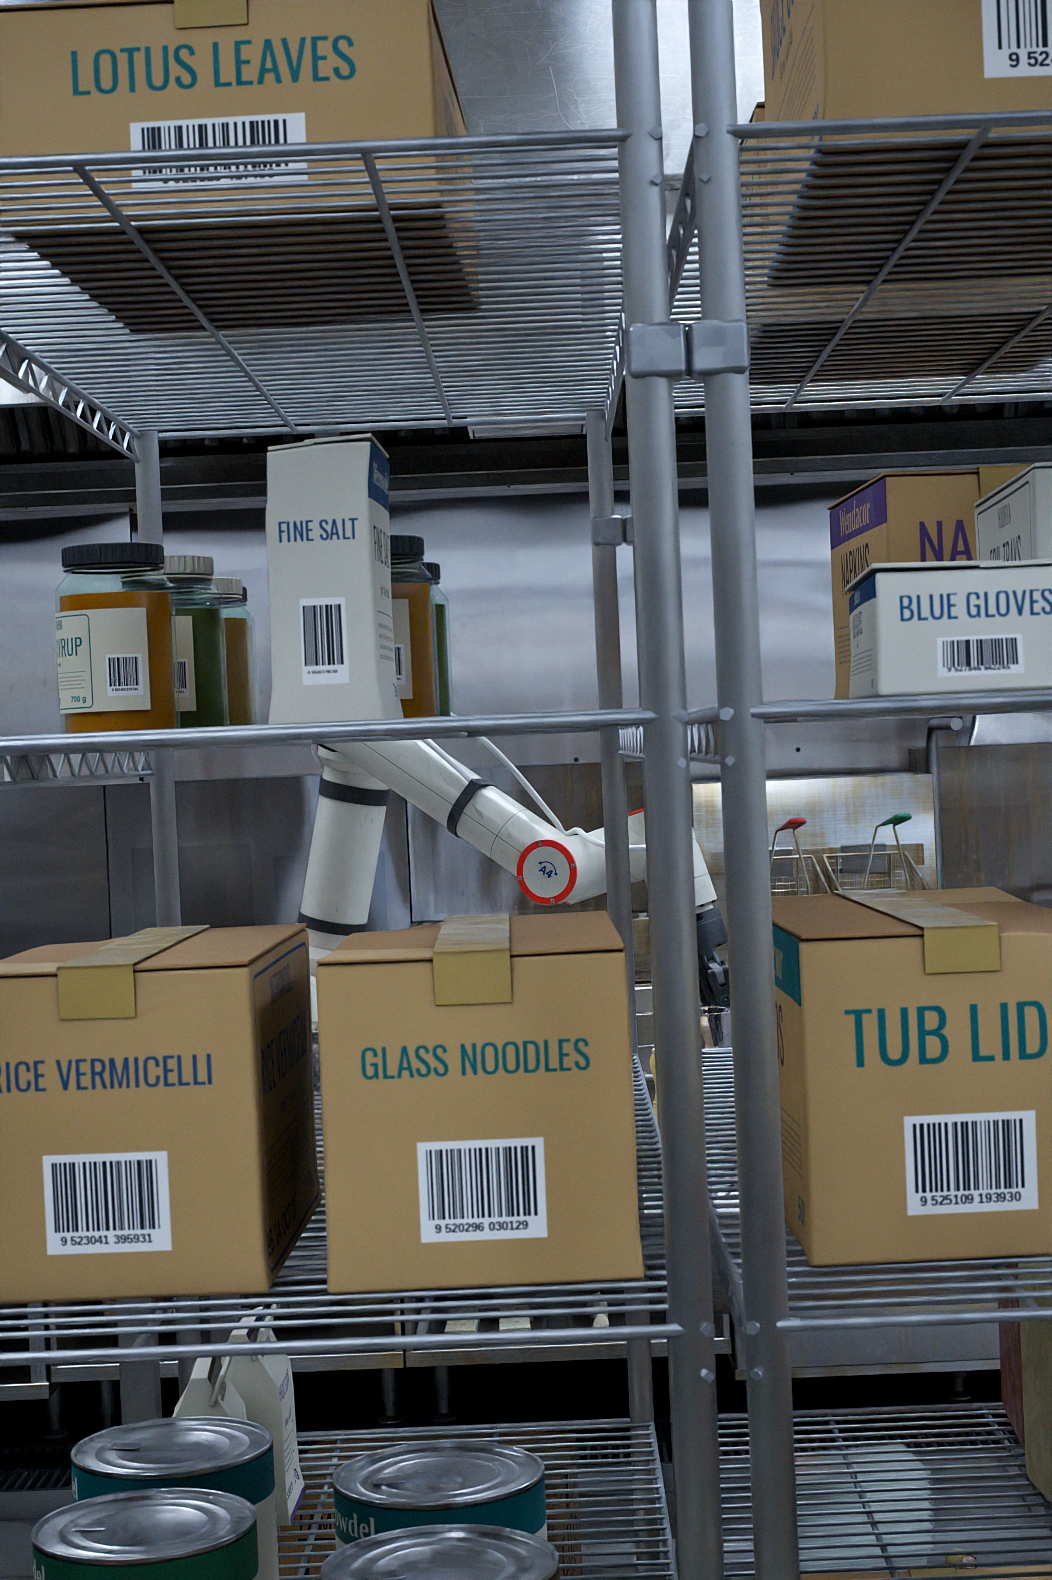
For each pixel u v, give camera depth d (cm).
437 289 180.5
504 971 145.3
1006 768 527.9
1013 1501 409.5
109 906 530.5
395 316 189.6
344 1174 145.7
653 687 135.1
